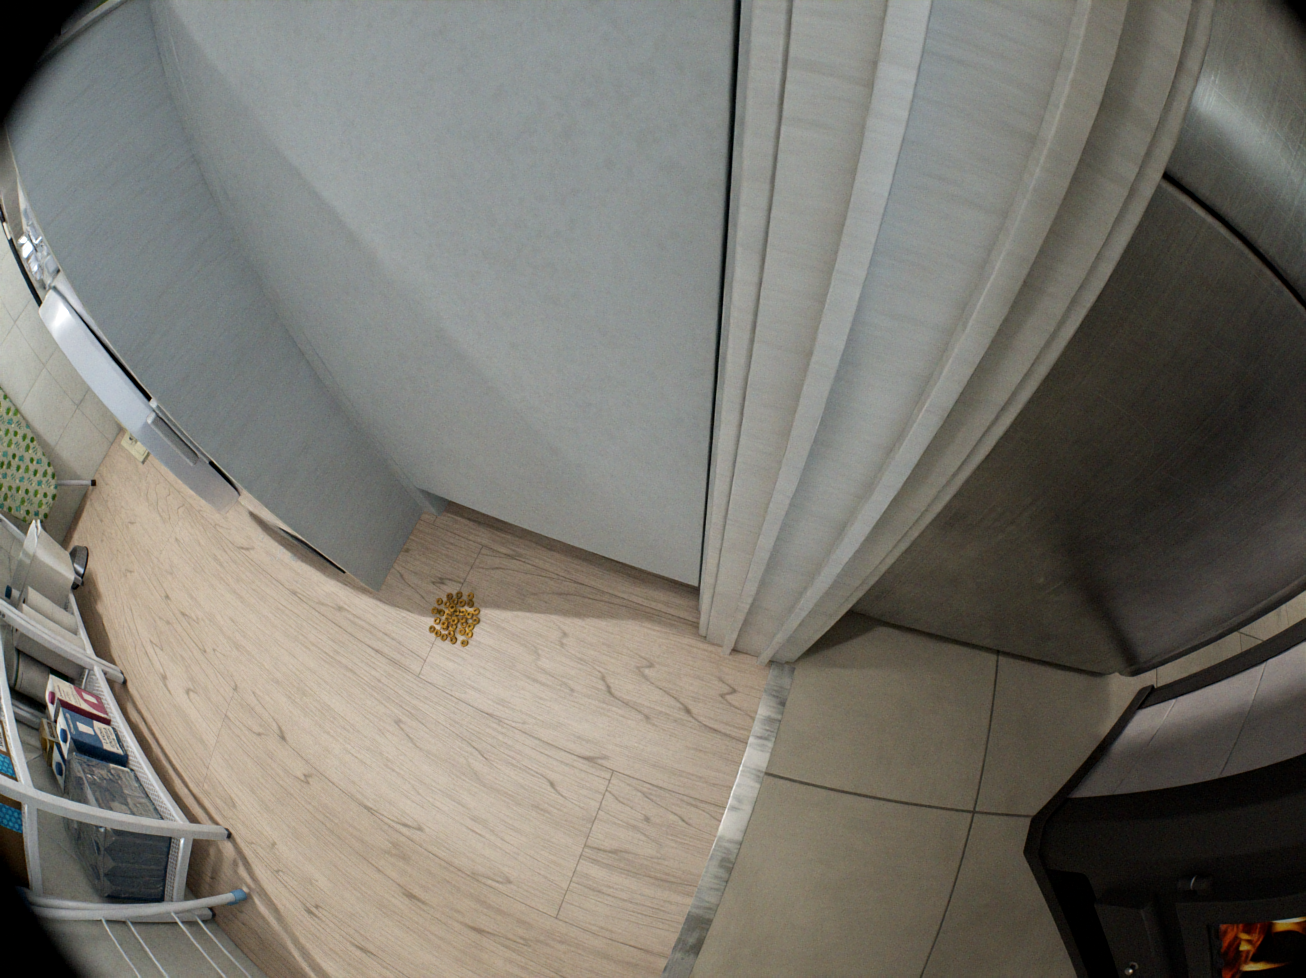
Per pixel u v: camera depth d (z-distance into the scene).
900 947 0.422
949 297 0.155
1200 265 0.135
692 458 0.377
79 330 0.188
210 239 0.269
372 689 0.620
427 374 0.401
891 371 0.196
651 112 0.164
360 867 0.463
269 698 0.586
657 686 0.646
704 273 0.232
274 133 0.189
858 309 0.176
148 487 0.815
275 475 0.457
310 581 0.709
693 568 0.568
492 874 0.490
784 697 0.635
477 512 0.790
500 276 0.274
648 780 0.576
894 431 0.225
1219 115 0.066
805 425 0.227
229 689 0.580
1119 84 0.061
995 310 0.140
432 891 0.463
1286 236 0.077
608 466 0.432
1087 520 0.335
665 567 0.596
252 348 0.375
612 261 0.242
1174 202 0.122
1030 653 0.595
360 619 0.679
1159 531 0.300
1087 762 0.525
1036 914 0.408
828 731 0.608
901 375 0.195
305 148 0.202
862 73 0.100
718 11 0.118
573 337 0.304
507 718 0.614
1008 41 0.071
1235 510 0.231
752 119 0.130
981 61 0.081
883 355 0.190
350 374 0.453
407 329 0.351
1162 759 0.361
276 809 0.484
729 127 0.164
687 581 0.612
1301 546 0.195
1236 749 0.229
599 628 0.690
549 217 0.227
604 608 0.706
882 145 0.110
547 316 0.294
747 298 0.197
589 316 0.283
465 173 0.211
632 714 0.625
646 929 0.460
